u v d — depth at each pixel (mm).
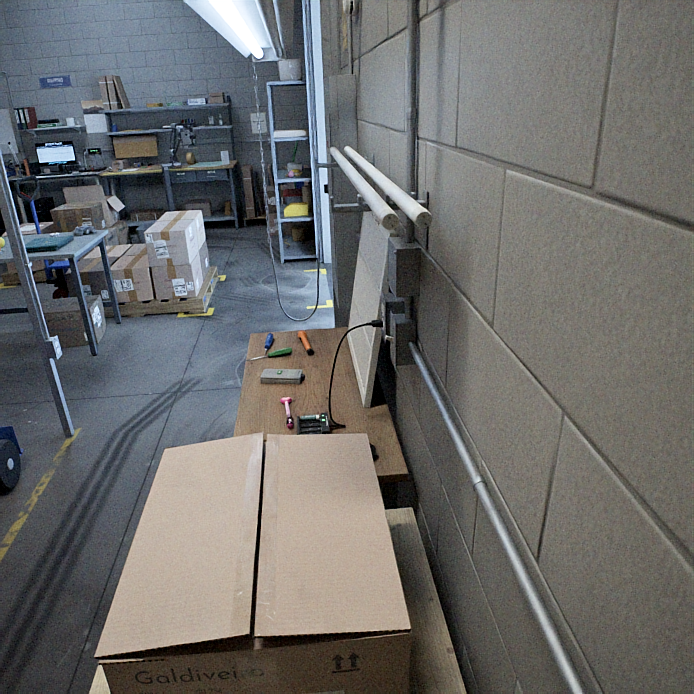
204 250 5360
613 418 430
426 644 907
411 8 948
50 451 2948
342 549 788
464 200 784
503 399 678
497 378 695
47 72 7392
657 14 335
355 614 687
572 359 492
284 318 4621
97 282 4669
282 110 7903
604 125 409
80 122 7705
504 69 596
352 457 995
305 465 968
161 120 7803
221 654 650
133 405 3379
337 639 666
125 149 7675
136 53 7411
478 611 851
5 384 3692
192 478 946
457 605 985
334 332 2034
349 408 1539
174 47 7427
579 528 497
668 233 347
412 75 993
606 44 397
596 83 416
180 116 7805
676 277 343
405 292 1125
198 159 8074
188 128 7344
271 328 4432
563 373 512
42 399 3484
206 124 7828
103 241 4357
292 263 6133
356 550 788
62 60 7351
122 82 7545
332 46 2493
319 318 4593
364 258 1710
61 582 2117
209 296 5181
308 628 665
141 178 8108
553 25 475
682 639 354
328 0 2440
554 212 506
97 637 1887
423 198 1020
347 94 1957
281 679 678
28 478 2734
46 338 2839
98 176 7426
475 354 782
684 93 318
